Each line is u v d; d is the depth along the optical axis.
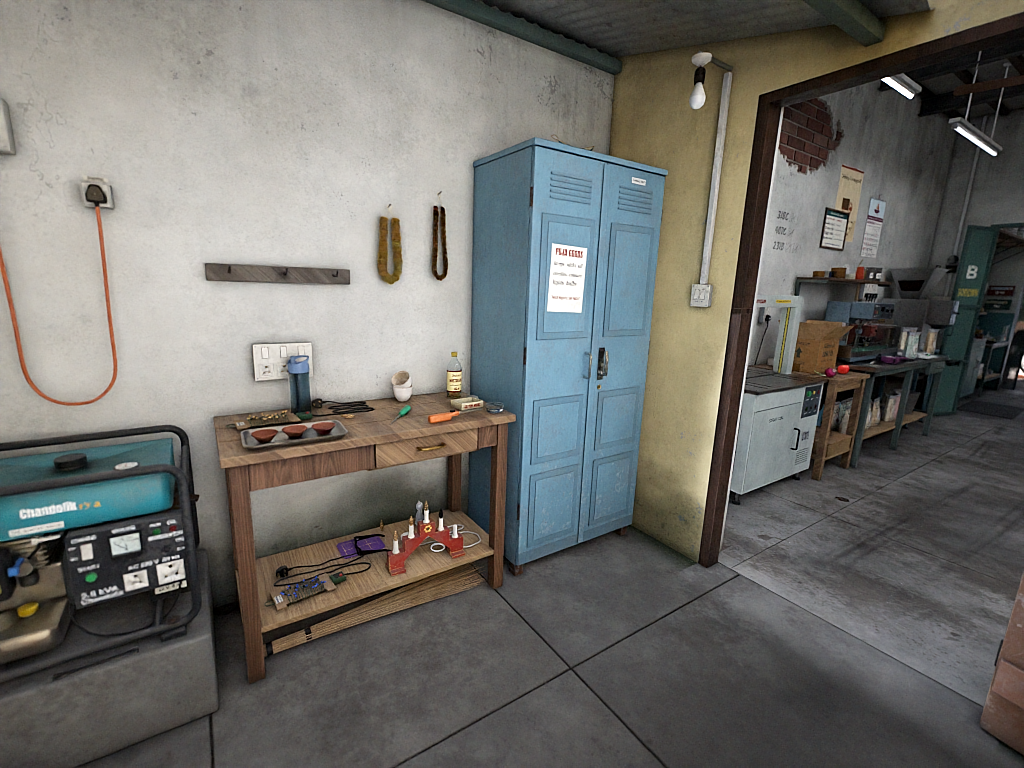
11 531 1.151
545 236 1.841
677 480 2.355
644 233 2.142
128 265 1.527
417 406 1.975
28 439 1.473
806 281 3.815
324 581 1.720
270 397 1.839
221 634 1.742
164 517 1.313
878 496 3.135
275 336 1.807
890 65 1.518
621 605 1.973
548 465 2.092
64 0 1.339
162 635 1.336
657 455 2.447
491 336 2.121
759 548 2.448
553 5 1.887
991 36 1.328
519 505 2.044
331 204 1.828
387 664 1.630
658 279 2.346
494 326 2.093
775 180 3.469
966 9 1.363
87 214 1.450
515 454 2.039
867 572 2.266
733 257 2.012
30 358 1.440
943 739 1.419
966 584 2.197
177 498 1.559
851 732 1.432
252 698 1.482
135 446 1.494
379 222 1.943
